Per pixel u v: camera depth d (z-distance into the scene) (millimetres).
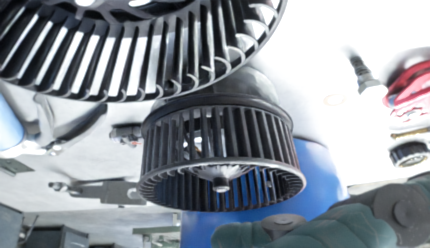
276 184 343
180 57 179
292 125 343
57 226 4175
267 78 353
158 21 203
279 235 97
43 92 165
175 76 165
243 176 447
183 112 294
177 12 198
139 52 336
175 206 344
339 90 405
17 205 789
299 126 478
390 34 321
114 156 542
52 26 196
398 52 345
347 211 61
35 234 4062
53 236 3996
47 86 167
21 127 417
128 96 179
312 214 402
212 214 429
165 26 201
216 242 101
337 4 288
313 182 440
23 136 421
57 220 3884
